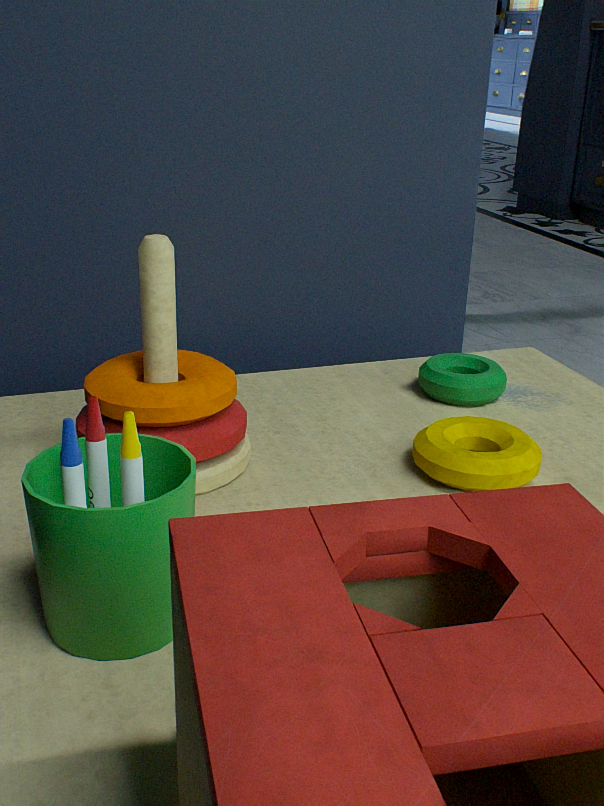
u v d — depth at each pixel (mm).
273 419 569
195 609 200
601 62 3422
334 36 637
